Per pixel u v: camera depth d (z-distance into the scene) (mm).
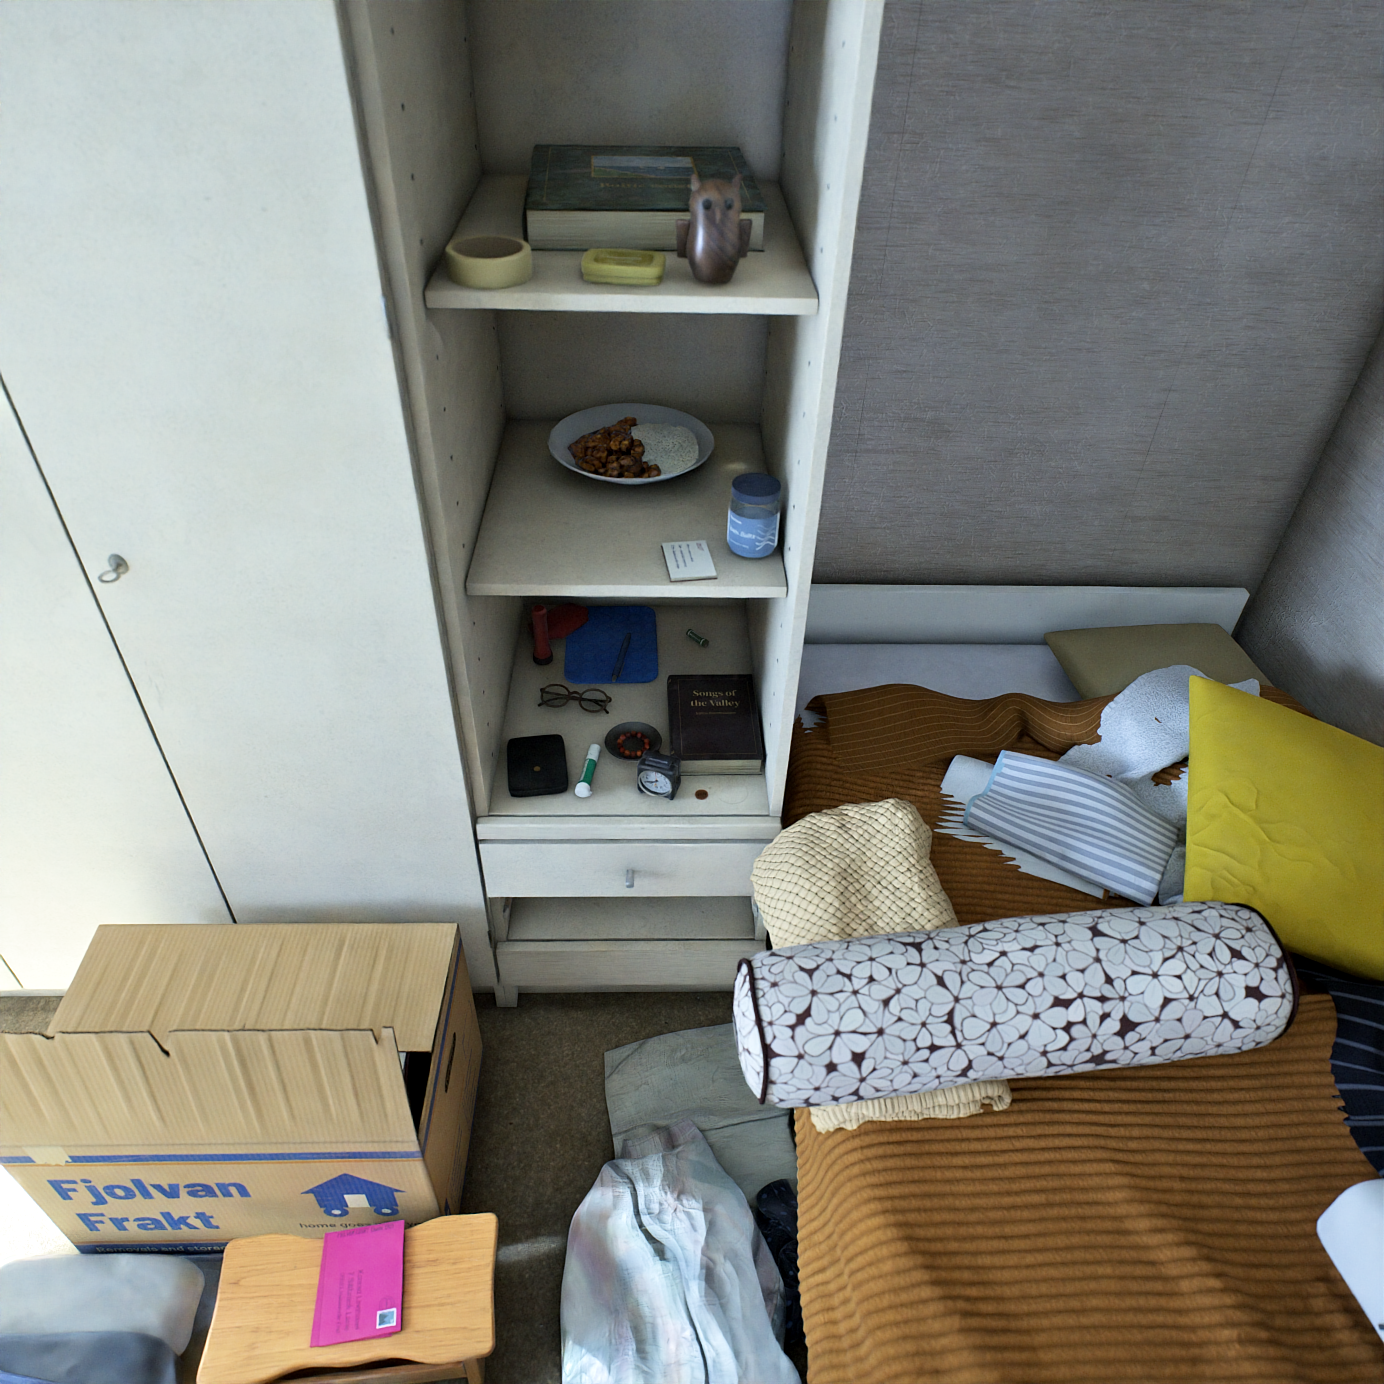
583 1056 1809
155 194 947
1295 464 1840
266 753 1416
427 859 1571
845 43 968
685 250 1125
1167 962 1174
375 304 1018
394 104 969
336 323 1030
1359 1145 1230
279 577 1227
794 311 1114
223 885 1599
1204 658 1793
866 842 1443
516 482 1547
